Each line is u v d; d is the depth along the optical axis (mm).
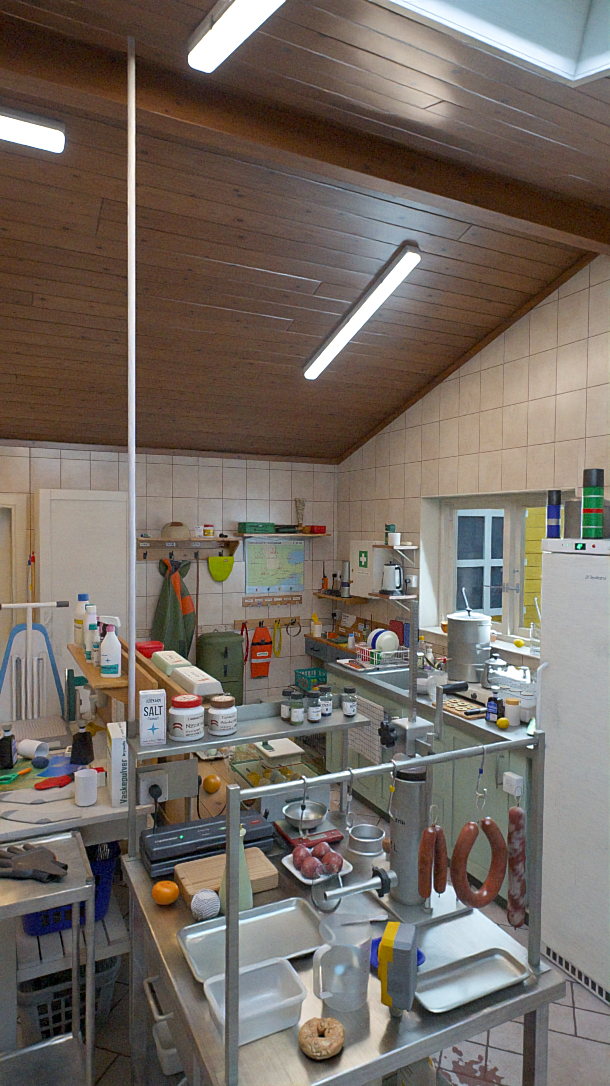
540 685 2805
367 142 2499
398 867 1745
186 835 1956
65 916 2392
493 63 1733
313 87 2081
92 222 2774
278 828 2165
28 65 1970
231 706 2022
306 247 3091
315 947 1541
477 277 3485
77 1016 2189
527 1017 1496
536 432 3735
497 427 4018
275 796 2271
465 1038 1348
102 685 2568
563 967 2794
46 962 2229
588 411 3412
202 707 2002
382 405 4870
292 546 5651
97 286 3175
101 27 1874
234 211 2814
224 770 2768
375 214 2935
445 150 2507
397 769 1320
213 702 2015
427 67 1815
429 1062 1773
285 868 1943
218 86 2194
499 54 1646
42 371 3846
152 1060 1989
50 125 2275
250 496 5475
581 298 3446
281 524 5611
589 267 3400
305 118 2381
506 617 4198
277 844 2089
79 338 3576
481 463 4151
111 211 2728
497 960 1536
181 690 2178
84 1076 2031
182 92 2179
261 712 2194
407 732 1718
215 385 4263
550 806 2817
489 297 3679
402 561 4947
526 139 2257
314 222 2937
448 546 4789
